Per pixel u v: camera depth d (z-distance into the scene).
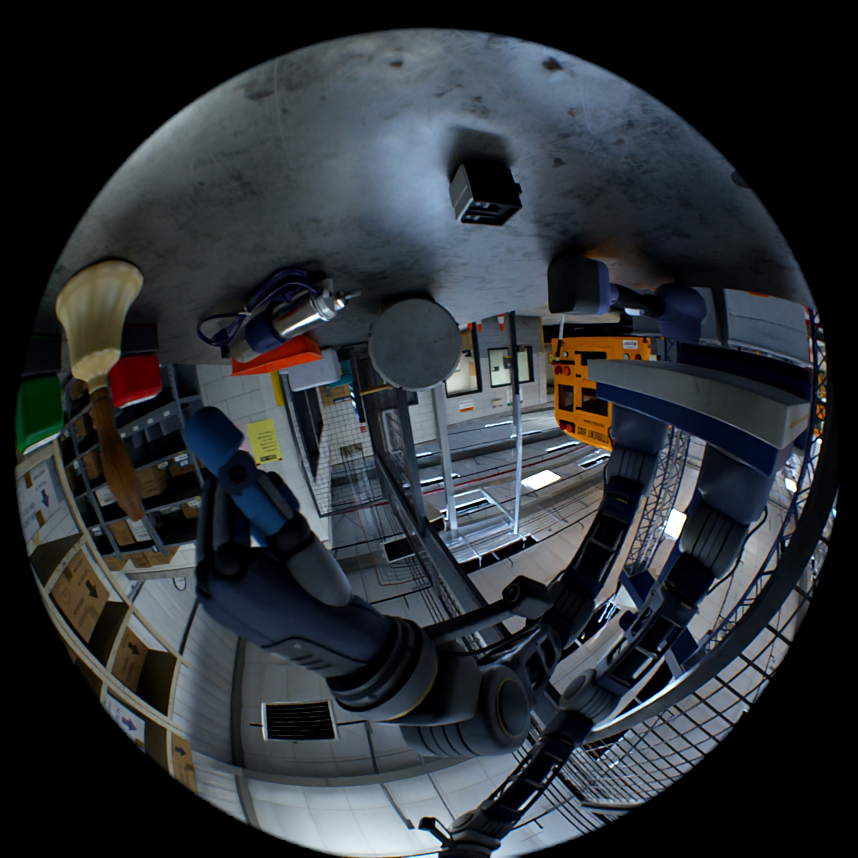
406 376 0.412
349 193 0.094
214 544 0.062
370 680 0.077
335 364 0.888
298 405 3.372
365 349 1.419
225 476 0.062
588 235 0.147
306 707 2.054
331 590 0.081
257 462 2.069
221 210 0.062
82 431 0.767
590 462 12.653
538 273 0.284
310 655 0.070
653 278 0.209
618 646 0.268
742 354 0.200
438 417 6.426
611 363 0.375
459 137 0.055
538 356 7.399
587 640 3.820
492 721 0.080
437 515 6.111
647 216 0.082
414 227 0.153
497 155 0.067
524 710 0.098
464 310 0.581
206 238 0.077
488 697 0.094
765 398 0.077
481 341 6.589
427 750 0.082
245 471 0.067
